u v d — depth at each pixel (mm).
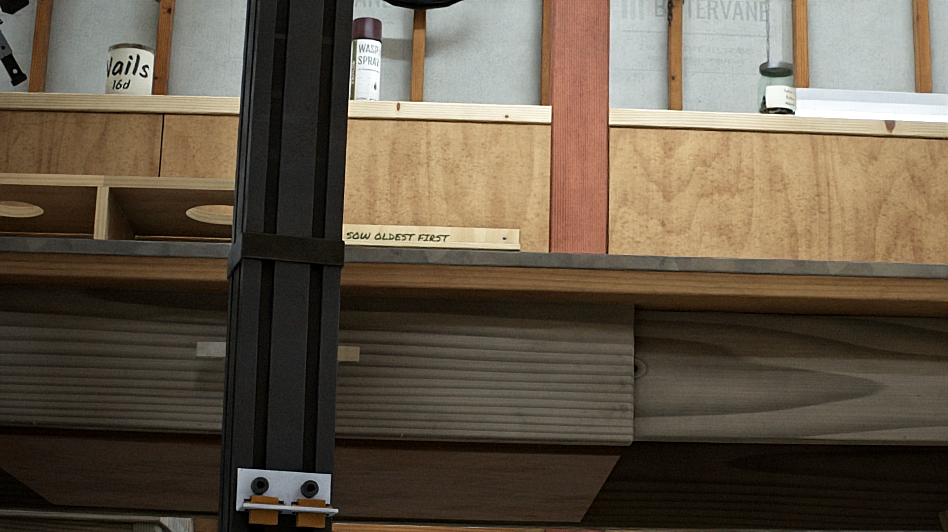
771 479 2203
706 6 6736
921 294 1566
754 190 4298
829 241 4284
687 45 6697
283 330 1242
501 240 4214
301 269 1254
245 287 1240
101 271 1518
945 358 1609
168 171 4206
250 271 1244
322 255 1259
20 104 4209
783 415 1588
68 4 6563
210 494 1868
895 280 1567
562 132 4294
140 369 1536
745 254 4262
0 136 4196
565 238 4239
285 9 1299
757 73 6692
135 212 2174
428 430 1543
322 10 1298
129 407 1528
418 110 4275
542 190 4261
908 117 6003
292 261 1253
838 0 6780
